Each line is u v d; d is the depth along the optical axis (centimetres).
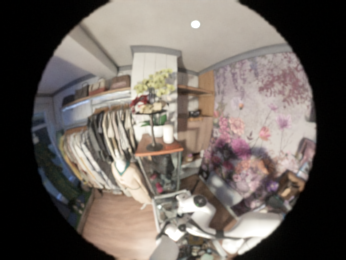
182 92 130.7
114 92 69.9
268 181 26.2
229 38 24.4
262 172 37.8
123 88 75.7
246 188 52.0
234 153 84.4
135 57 53.3
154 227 50.8
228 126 94.5
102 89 63.1
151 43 45.4
